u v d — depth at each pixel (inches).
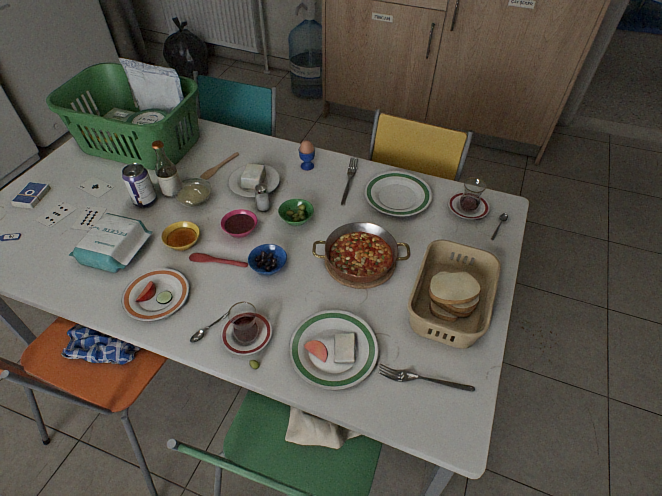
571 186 98.96
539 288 81.17
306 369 37.86
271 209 51.20
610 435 64.71
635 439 64.42
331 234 46.28
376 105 108.05
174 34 121.93
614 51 138.28
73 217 50.23
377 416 35.94
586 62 102.34
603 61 134.45
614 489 60.30
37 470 61.56
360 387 37.48
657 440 64.39
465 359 39.18
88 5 104.82
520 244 47.85
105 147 55.03
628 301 79.47
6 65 91.76
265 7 121.24
